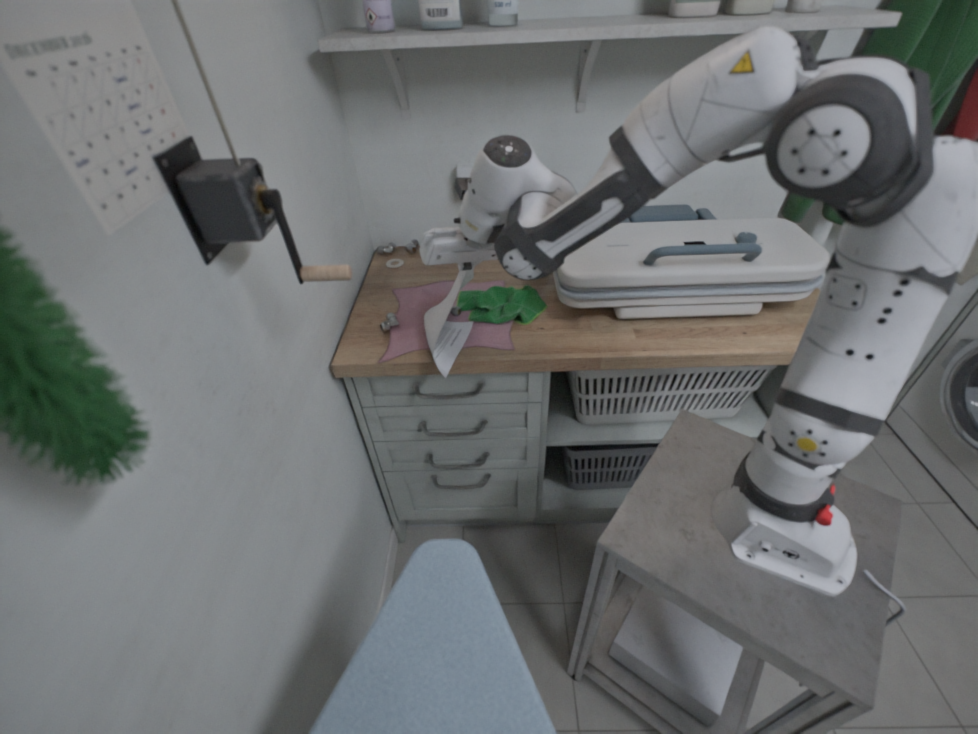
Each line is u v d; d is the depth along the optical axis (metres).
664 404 1.418
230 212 0.587
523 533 1.664
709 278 1.022
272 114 0.830
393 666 0.587
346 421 1.174
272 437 0.795
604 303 1.070
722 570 0.773
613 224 0.613
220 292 0.659
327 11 1.079
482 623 0.621
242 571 0.693
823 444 0.536
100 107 0.467
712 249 0.977
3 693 0.362
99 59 0.467
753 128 0.499
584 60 1.141
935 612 1.418
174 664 0.547
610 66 1.153
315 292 1.000
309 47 1.007
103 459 0.369
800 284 1.047
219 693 0.630
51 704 0.399
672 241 1.117
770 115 0.485
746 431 1.332
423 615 0.632
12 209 0.379
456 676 0.576
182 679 0.559
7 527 0.368
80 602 0.429
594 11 1.080
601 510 1.550
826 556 0.720
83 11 0.451
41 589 0.393
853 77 0.396
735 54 0.470
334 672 1.044
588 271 1.026
